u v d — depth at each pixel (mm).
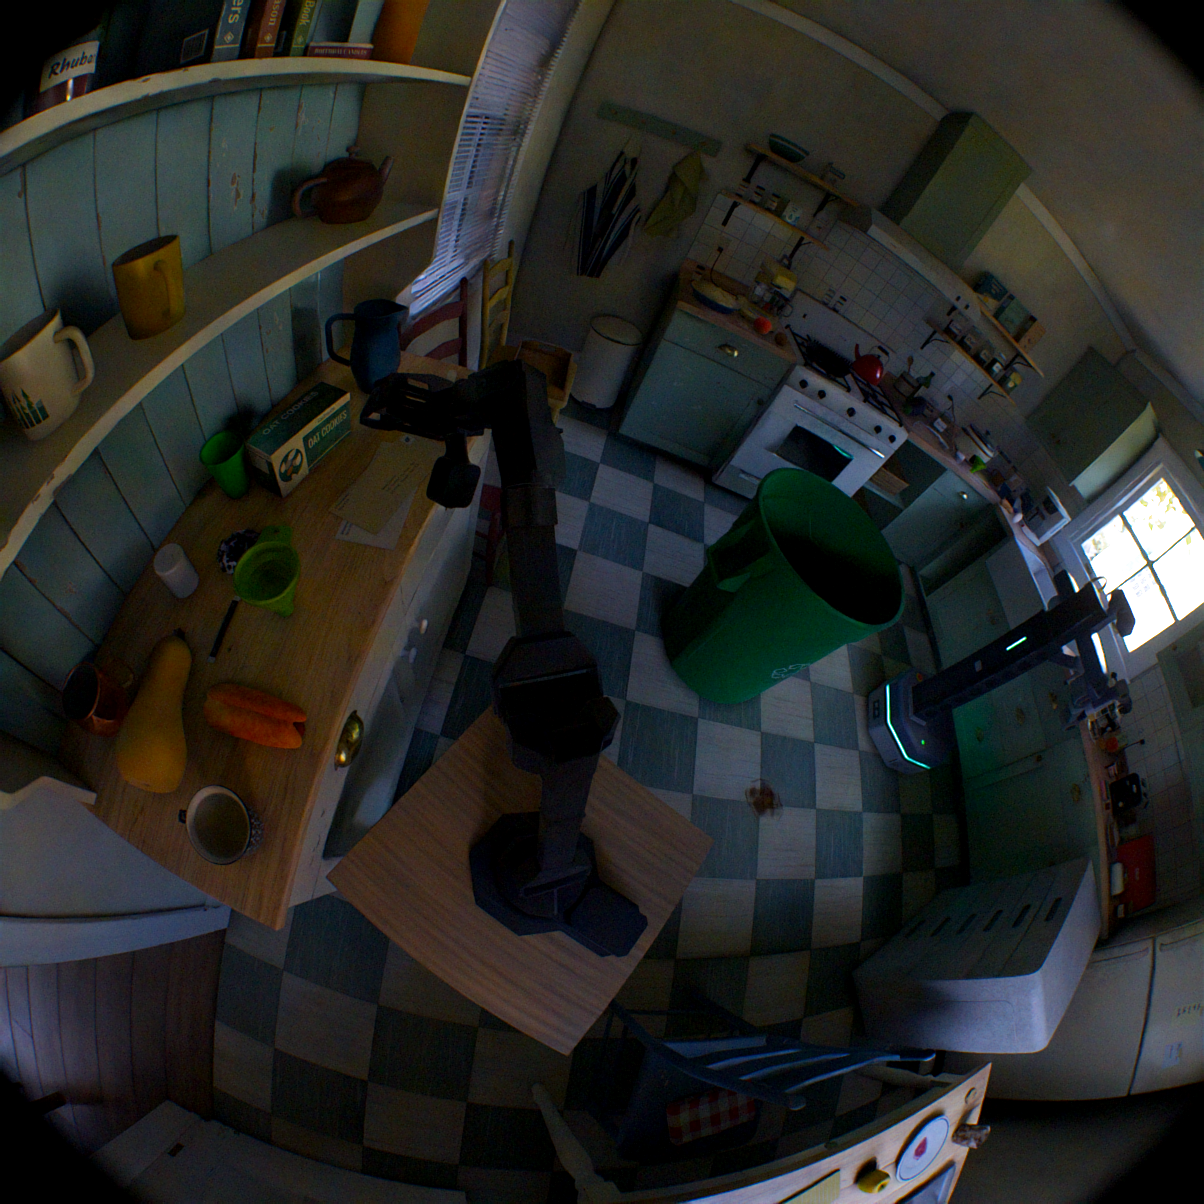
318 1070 590
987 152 856
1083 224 816
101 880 309
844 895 1460
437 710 1380
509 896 525
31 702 218
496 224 1367
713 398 2069
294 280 376
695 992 1097
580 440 2333
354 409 776
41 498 141
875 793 1784
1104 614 981
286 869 375
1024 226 1201
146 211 188
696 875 1359
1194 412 919
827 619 1150
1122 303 1066
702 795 1534
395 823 588
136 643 407
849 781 1773
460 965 500
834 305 1986
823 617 1151
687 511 2317
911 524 2472
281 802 415
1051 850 1192
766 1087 387
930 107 900
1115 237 651
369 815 855
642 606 1892
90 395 188
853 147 1259
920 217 1281
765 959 1236
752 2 696
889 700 1881
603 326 2135
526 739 340
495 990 494
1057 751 1381
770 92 1128
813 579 1732
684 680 1739
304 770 448
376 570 626
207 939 678
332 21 178
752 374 1916
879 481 2333
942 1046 738
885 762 1851
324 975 798
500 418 375
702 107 1267
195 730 403
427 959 488
